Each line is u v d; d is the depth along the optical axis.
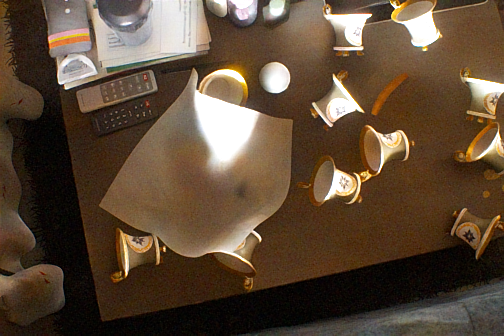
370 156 1.844
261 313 2.245
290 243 1.828
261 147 1.836
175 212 1.837
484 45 1.897
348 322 1.810
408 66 1.889
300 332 1.789
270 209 1.814
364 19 1.833
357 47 1.840
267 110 1.873
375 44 1.896
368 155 1.846
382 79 1.884
